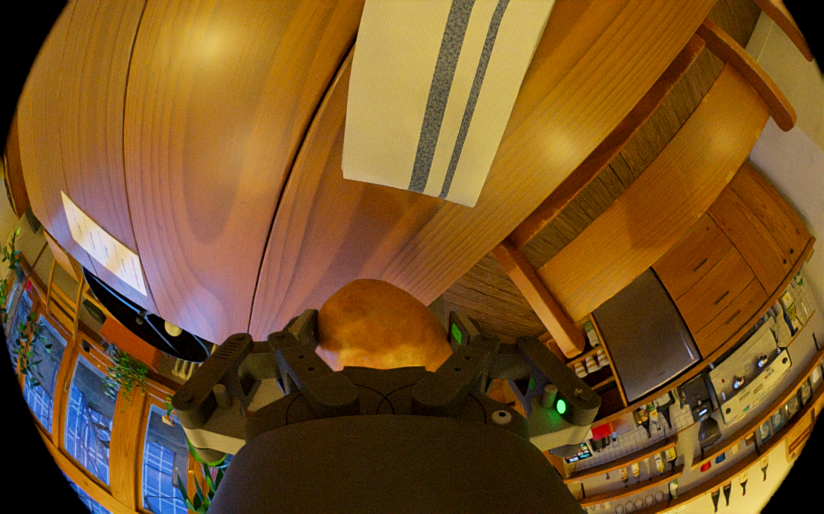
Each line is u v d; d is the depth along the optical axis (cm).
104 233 15.3
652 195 22.0
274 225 18.0
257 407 153.9
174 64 8.6
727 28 34.9
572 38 10.5
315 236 19.0
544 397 7.5
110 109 8.1
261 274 21.5
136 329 44.3
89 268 18.7
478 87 11.8
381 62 10.5
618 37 9.9
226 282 22.0
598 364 165.0
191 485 75.6
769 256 59.1
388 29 9.5
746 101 10.7
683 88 69.2
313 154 14.7
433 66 10.9
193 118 11.4
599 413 167.1
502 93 11.9
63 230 12.7
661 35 9.0
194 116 11.3
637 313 139.1
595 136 14.8
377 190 16.9
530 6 8.7
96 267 18.8
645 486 84.5
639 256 23.6
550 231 125.5
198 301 24.2
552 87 12.7
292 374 7.4
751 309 64.5
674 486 65.1
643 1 7.6
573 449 6.3
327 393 6.1
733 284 81.1
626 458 123.0
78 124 6.8
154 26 6.1
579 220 121.8
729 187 93.6
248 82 10.9
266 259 20.3
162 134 11.4
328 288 23.3
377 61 10.5
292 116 12.9
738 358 64.9
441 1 8.7
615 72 11.6
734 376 68.5
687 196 19.1
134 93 8.5
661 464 89.1
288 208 17.1
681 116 79.3
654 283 135.2
